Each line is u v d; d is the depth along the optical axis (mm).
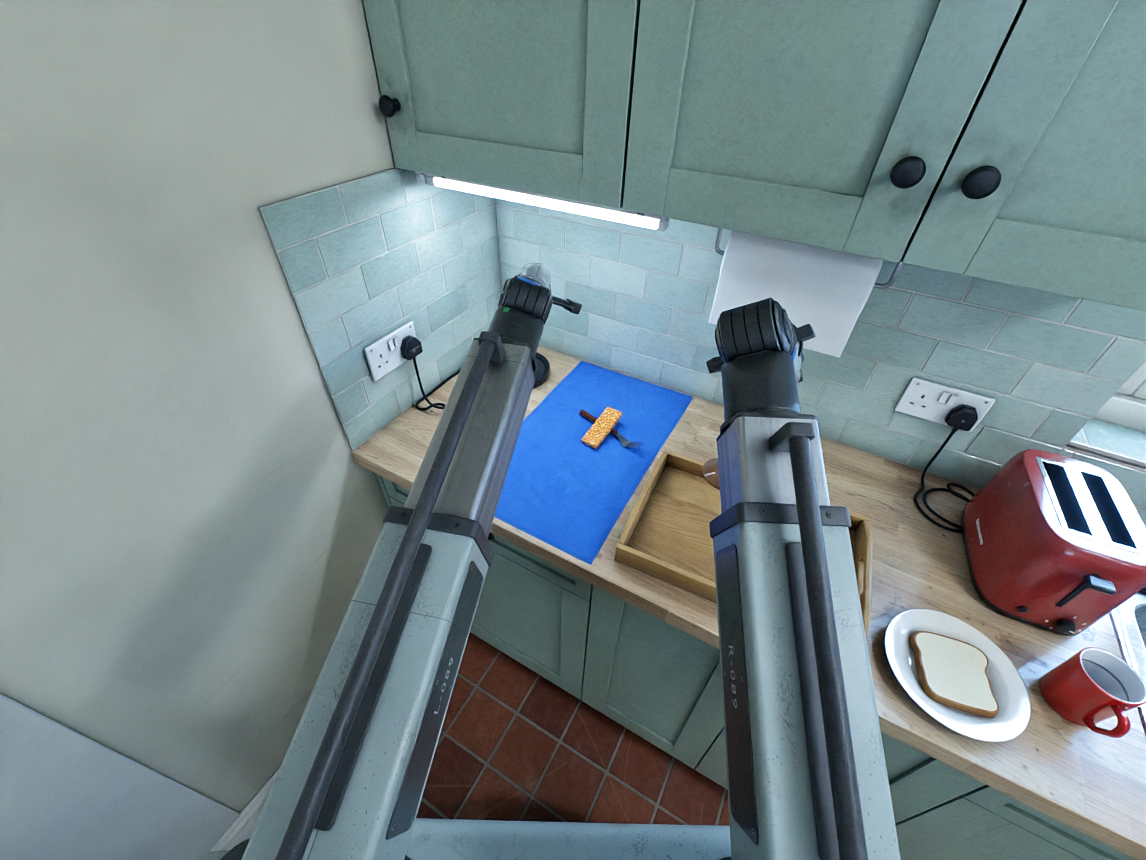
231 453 861
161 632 856
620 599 966
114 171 597
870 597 786
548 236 1233
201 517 851
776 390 421
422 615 380
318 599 1187
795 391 431
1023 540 776
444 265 1168
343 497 1144
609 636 1083
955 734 690
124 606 785
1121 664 683
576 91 711
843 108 573
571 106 727
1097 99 471
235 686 1047
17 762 715
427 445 1131
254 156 731
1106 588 692
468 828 459
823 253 744
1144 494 901
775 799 303
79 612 729
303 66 747
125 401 691
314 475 1045
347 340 993
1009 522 820
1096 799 632
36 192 545
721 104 631
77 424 651
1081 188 511
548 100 739
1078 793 637
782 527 367
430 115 856
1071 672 687
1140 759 667
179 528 823
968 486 1060
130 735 869
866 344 1000
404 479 1054
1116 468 901
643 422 1205
